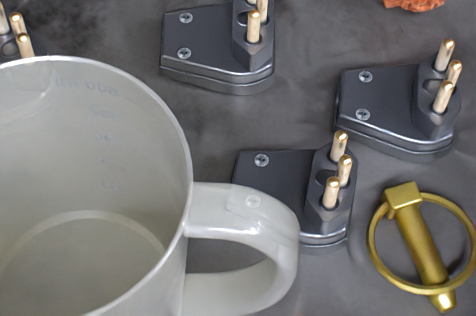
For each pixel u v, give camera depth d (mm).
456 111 428
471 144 456
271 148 452
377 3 495
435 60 443
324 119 461
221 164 447
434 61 442
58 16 485
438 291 406
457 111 428
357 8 493
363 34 485
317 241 415
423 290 406
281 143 454
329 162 414
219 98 465
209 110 461
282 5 493
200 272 421
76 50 476
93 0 491
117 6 489
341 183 406
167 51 457
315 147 453
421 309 416
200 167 446
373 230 422
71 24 483
